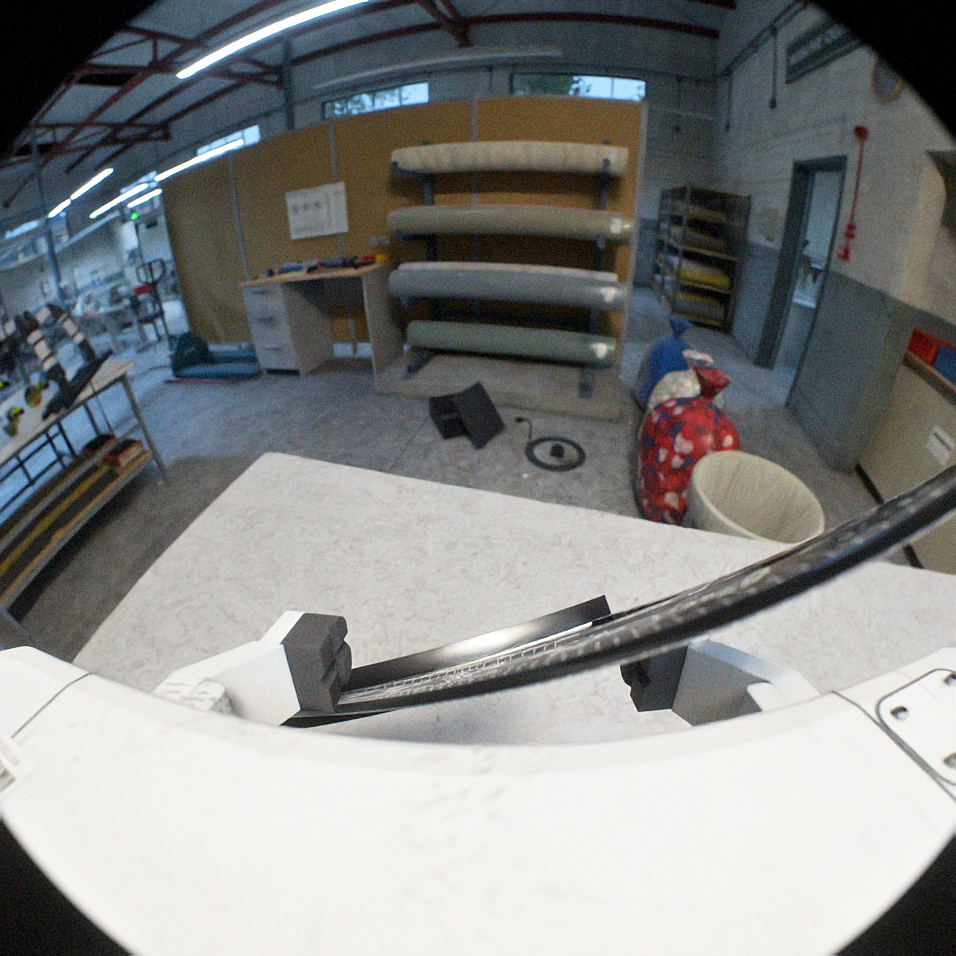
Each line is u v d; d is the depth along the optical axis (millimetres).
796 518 1060
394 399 2775
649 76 4017
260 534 486
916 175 970
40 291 6116
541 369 2870
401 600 415
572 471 2121
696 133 4409
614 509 1889
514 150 1975
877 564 416
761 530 1228
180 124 5525
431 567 451
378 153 2395
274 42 3667
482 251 2745
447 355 3092
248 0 2415
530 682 53
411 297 2584
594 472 2114
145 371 3752
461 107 2085
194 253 3188
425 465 2167
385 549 471
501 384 2665
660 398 2035
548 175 2290
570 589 425
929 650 297
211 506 527
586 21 3564
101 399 3247
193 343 3502
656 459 1661
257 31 1350
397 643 375
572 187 2305
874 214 1430
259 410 2730
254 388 3050
